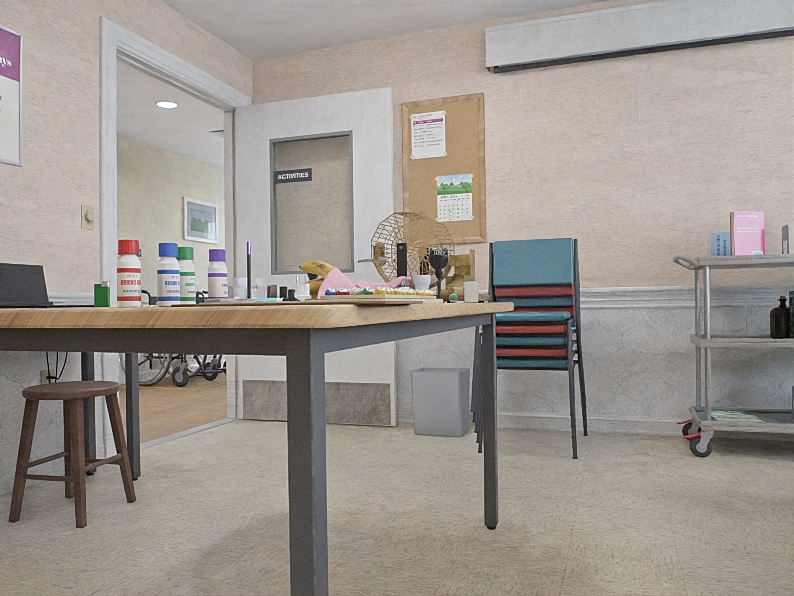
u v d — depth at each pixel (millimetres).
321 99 3816
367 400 3725
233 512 2191
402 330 1167
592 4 3465
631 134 3399
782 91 3150
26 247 2559
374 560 1763
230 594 1560
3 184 2461
